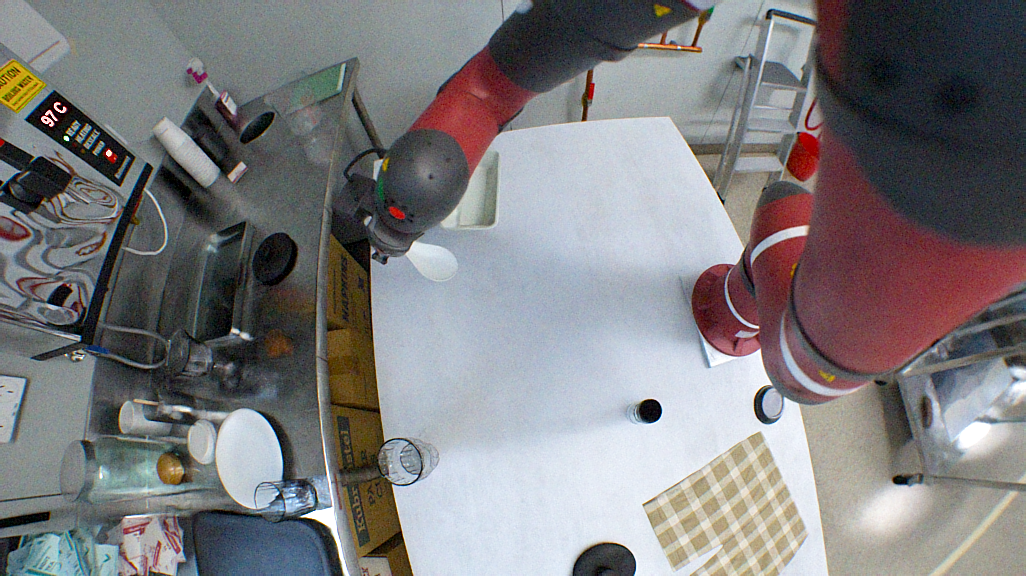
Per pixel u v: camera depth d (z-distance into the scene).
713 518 0.506
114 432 0.383
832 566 0.924
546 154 0.840
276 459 0.453
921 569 0.804
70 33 0.294
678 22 0.177
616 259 0.722
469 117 0.323
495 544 0.516
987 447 0.975
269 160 0.748
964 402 0.943
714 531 0.495
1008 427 0.989
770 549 0.461
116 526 0.307
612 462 0.569
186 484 0.431
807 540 0.455
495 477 0.567
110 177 0.333
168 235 0.639
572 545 0.511
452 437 0.596
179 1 0.505
